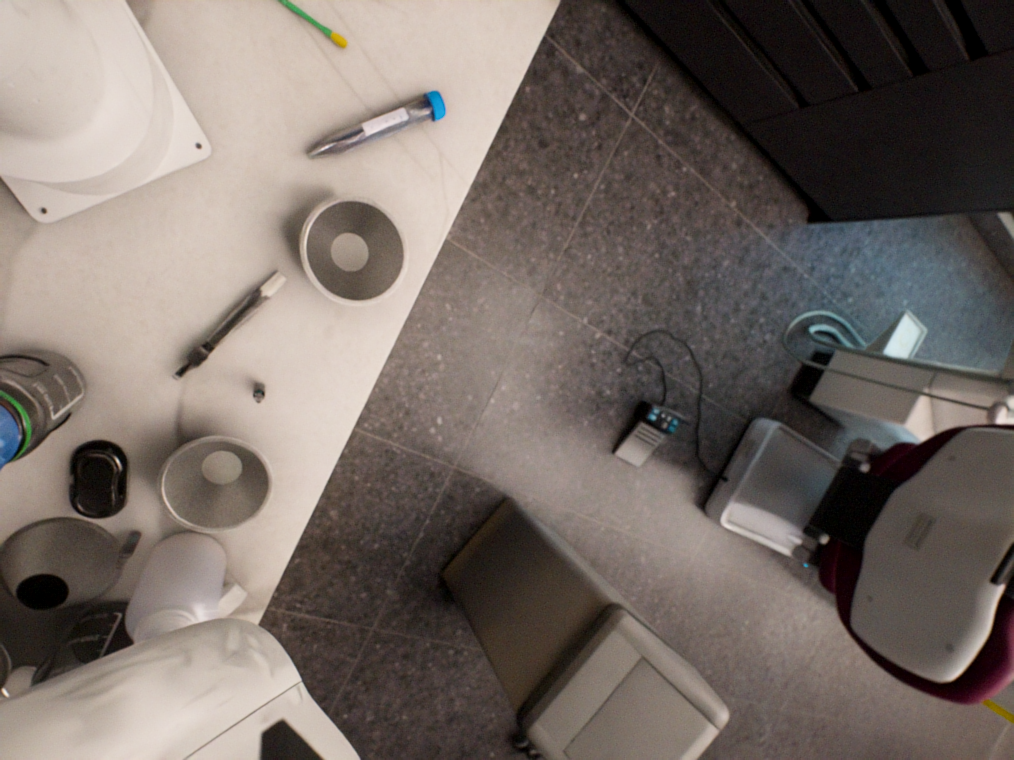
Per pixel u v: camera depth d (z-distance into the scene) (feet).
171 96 1.199
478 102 1.476
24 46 0.681
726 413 6.568
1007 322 8.429
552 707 3.669
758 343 6.453
